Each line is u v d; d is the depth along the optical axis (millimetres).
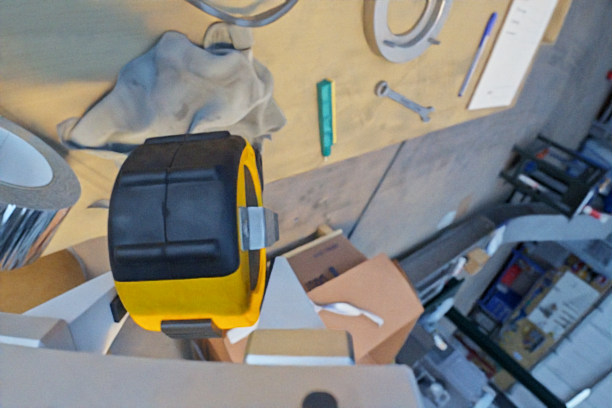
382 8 400
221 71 300
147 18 281
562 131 4727
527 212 3892
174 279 105
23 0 221
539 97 3323
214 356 1528
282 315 95
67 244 350
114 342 1632
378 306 1659
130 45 285
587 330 7511
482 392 2983
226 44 334
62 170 257
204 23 312
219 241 103
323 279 1832
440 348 3081
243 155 127
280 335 82
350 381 62
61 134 282
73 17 248
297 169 503
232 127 388
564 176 3291
